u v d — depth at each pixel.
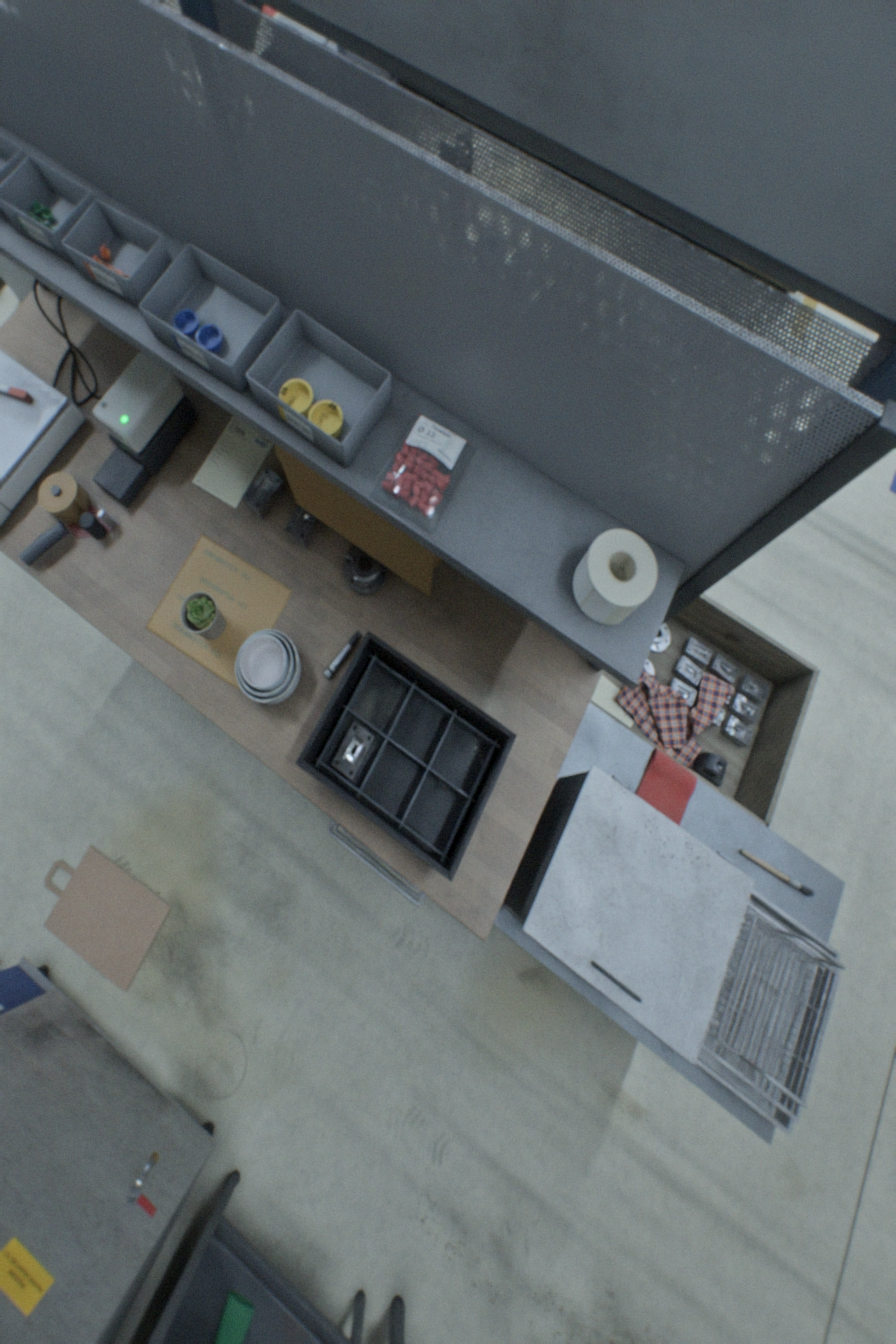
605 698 1.857
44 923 1.781
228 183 0.666
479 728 1.065
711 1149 1.647
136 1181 1.236
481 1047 1.709
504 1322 1.534
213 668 1.107
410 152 0.491
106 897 1.802
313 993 1.742
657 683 1.816
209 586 1.153
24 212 0.825
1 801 1.883
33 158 0.799
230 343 0.774
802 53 0.359
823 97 0.369
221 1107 1.659
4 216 0.821
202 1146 1.508
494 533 0.705
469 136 0.539
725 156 0.424
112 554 1.170
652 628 0.674
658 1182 1.624
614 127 0.453
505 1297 1.549
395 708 1.087
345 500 0.896
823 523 2.207
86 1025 1.605
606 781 1.051
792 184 0.413
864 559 2.168
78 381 1.284
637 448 0.598
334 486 0.887
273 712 1.086
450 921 1.803
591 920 0.986
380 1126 1.652
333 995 1.742
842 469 0.468
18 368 1.201
